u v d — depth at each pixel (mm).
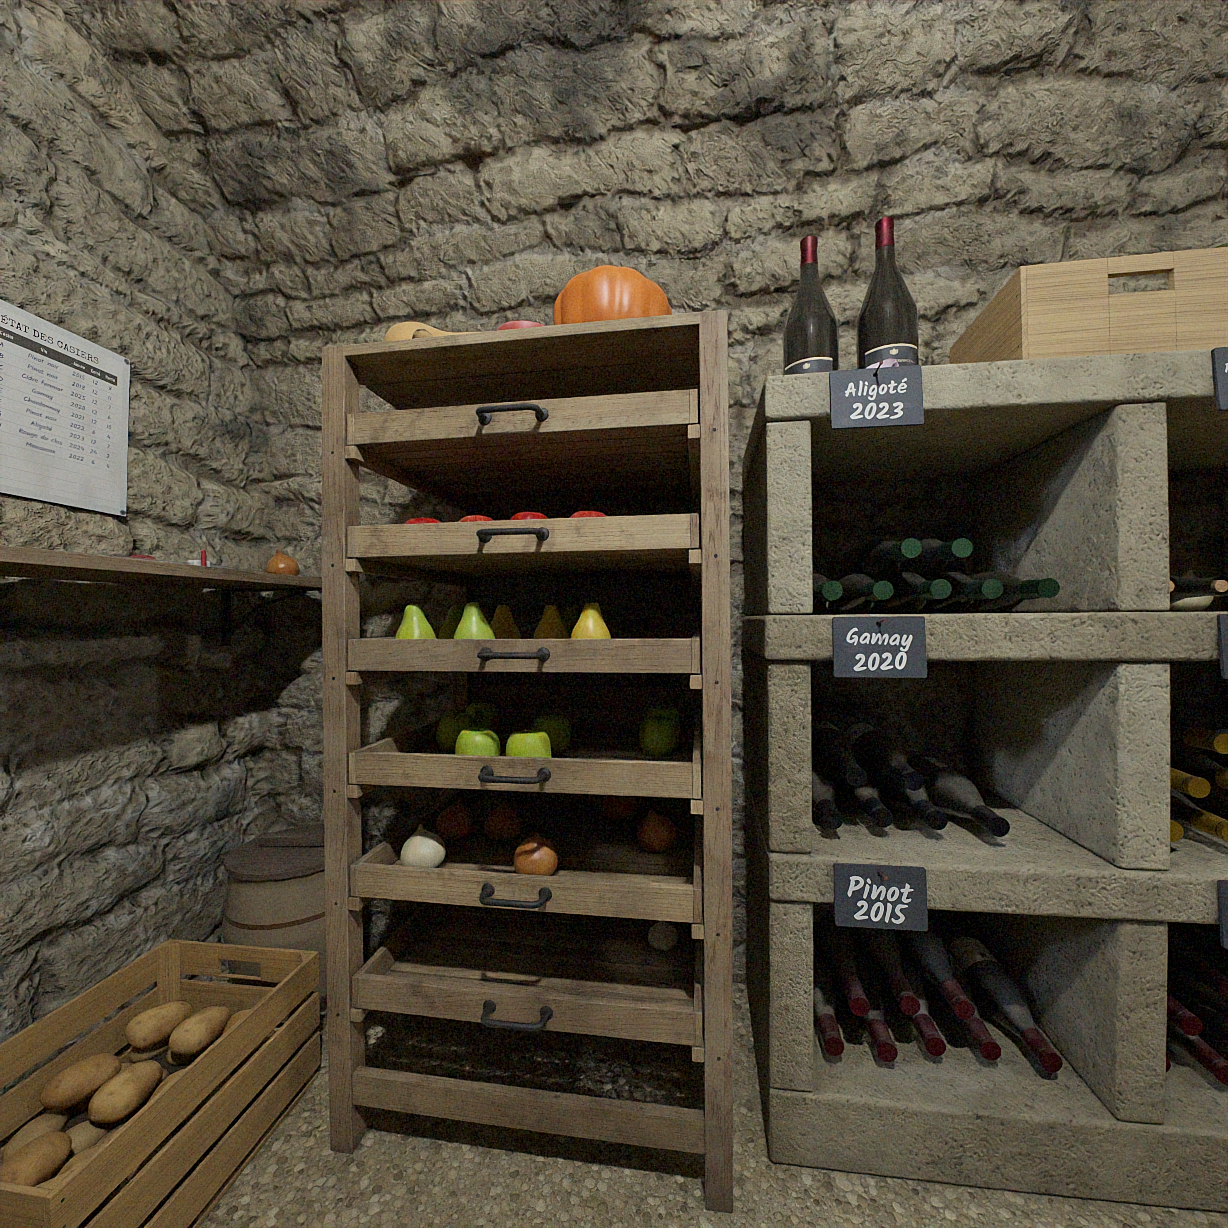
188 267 1220
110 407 1038
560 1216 750
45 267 942
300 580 1184
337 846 843
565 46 999
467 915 1096
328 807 845
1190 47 905
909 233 1104
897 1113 794
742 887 1248
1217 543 1124
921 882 778
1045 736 919
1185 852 805
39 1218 552
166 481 1160
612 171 1100
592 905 785
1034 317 822
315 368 1379
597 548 785
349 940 844
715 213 1134
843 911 790
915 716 1201
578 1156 838
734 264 1175
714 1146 755
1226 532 1085
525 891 800
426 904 1060
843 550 1218
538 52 1006
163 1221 675
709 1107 756
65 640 973
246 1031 818
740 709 1267
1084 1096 797
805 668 820
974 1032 870
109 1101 748
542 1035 1089
